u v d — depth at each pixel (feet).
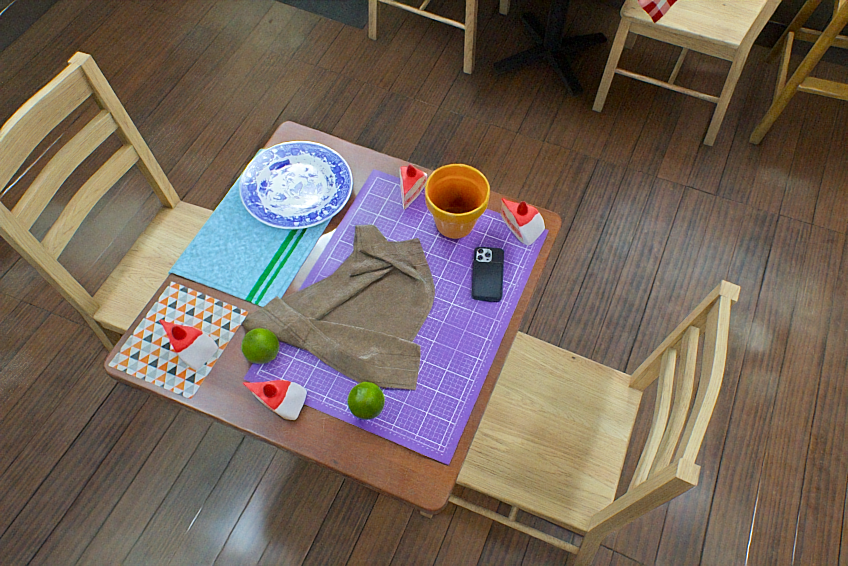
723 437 7.304
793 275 8.303
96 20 10.163
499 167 9.039
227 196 5.625
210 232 5.447
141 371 4.872
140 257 6.477
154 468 7.019
